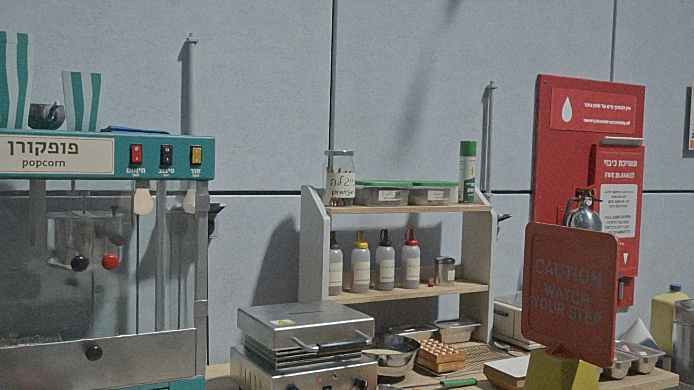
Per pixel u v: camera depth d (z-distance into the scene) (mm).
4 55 1410
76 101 1483
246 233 2114
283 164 2159
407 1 2346
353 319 1696
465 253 2423
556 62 2710
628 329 2787
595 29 2805
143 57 1925
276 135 2141
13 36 1416
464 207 2242
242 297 2122
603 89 2826
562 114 2717
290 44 2143
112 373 1474
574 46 2753
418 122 2403
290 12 2136
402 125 2371
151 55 1936
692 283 3242
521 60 2619
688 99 3133
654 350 2074
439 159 2459
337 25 2220
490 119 2533
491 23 2534
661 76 3029
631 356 2001
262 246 2143
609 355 1268
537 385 1374
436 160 2453
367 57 2283
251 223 2120
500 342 2352
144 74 1930
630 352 2039
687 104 3132
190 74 1969
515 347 2295
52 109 1633
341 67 2238
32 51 1435
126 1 1892
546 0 2661
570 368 1331
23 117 1444
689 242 3210
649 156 3026
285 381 1597
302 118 2181
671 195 3120
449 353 1978
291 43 2144
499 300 2381
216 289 2078
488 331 2326
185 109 1994
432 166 2446
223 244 2080
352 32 2249
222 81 2043
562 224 2651
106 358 1466
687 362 2513
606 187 2840
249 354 1750
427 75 2408
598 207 2824
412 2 2356
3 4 1745
